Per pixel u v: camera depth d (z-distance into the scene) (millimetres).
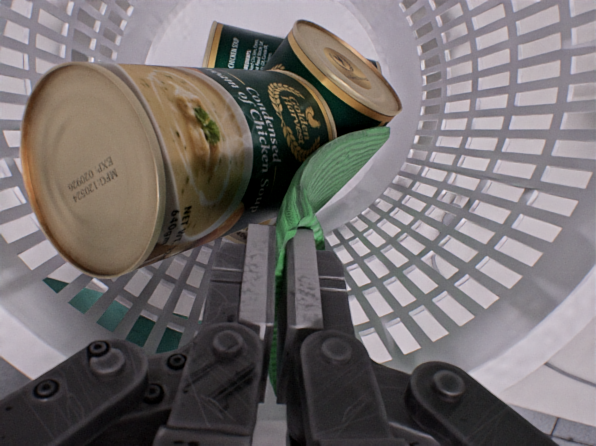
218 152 184
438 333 471
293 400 89
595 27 445
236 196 199
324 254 120
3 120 217
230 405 74
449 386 81
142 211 171
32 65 245
